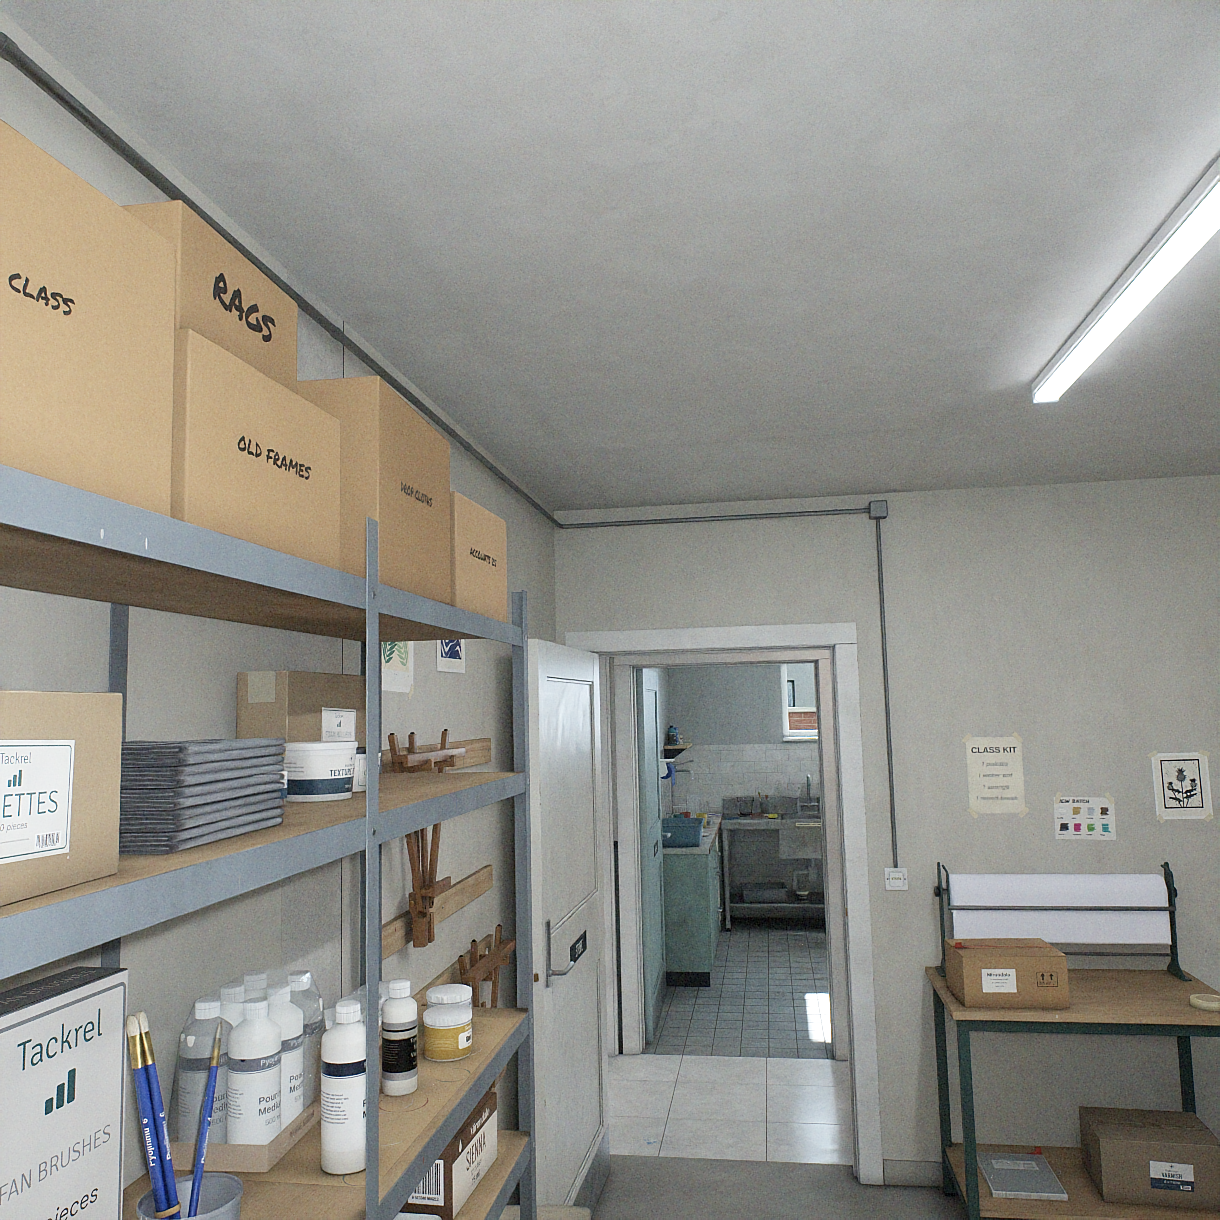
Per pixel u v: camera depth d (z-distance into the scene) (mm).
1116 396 2830
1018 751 3890
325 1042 1336
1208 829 3760
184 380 944
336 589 1176
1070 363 2377
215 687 1595
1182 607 3849
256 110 1399
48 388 746
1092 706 3865
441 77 1336
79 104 1254
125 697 1335
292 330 1219
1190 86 1396
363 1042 1339
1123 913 3623
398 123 1438
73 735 769
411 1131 1442
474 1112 1804
